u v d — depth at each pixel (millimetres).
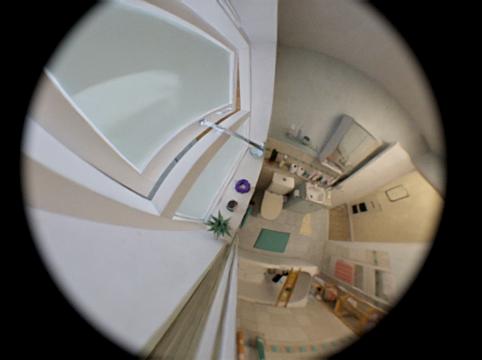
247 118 437
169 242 85
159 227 96
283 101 536
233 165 544
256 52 134
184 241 126
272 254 846
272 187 1201
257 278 481
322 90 225
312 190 918
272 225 1267
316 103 347
